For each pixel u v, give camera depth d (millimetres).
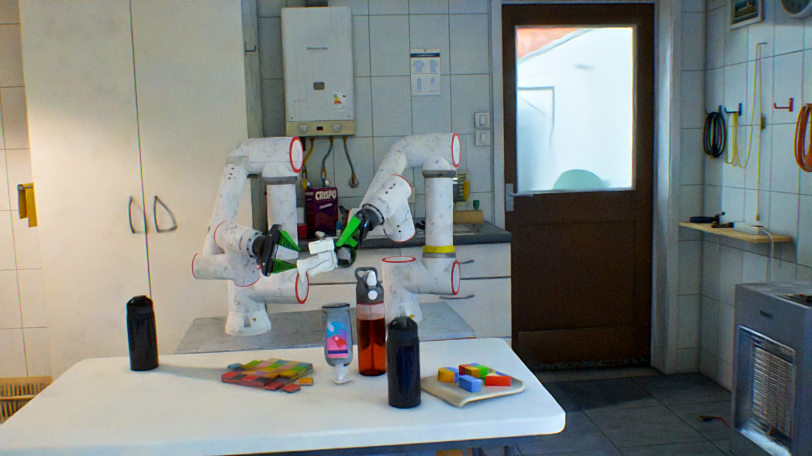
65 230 2839
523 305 3832
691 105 3607
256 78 3232
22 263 3402
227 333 2239
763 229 3025
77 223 2840
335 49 3215
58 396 1594
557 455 2835
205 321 2410
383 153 3495
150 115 2816
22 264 3402
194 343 2134
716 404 3310
